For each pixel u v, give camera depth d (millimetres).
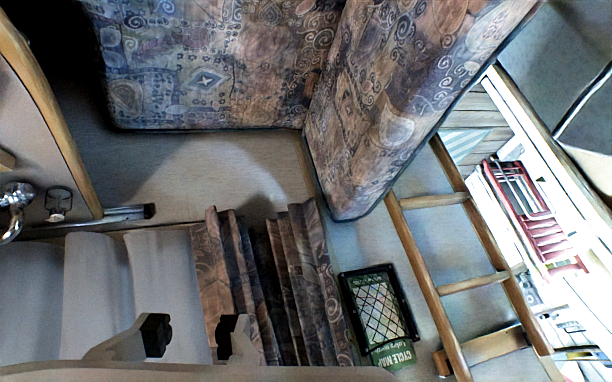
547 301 2706
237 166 1053
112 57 774
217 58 846
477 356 880
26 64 475
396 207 991
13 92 503
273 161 1097
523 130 1666
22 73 483
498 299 1042
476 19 486
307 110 1079
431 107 644
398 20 616
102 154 960
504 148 2585
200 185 988
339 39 845
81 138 969
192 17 738
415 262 927
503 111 1750
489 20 490
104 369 137
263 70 906
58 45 1122
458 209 1189
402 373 859
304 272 787
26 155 608
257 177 1051
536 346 903
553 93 1205
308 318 768
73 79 1067
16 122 546
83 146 958
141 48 774
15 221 615
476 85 1894
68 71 1078
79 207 780
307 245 827
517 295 947
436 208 1167
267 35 820
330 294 768
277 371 138
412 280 1002
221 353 179
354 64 772
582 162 1472
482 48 535
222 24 769
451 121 2143
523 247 2435
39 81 500
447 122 2141
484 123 2258
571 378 2598
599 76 1015
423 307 967
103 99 891
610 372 2294
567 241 2459
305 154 1146
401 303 937
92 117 1013
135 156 984
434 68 568
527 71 1302
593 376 2502
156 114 952
